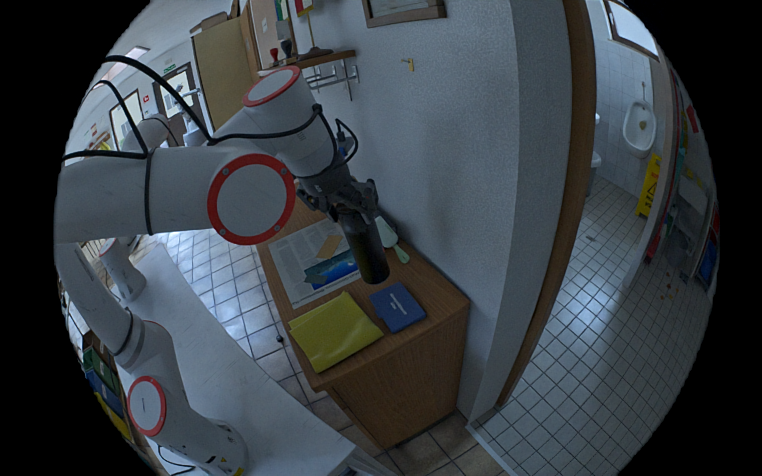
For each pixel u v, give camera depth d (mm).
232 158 212
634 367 1040
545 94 353
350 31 611
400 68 526
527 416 1077
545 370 1243
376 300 682
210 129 5334
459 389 1005
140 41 1861
